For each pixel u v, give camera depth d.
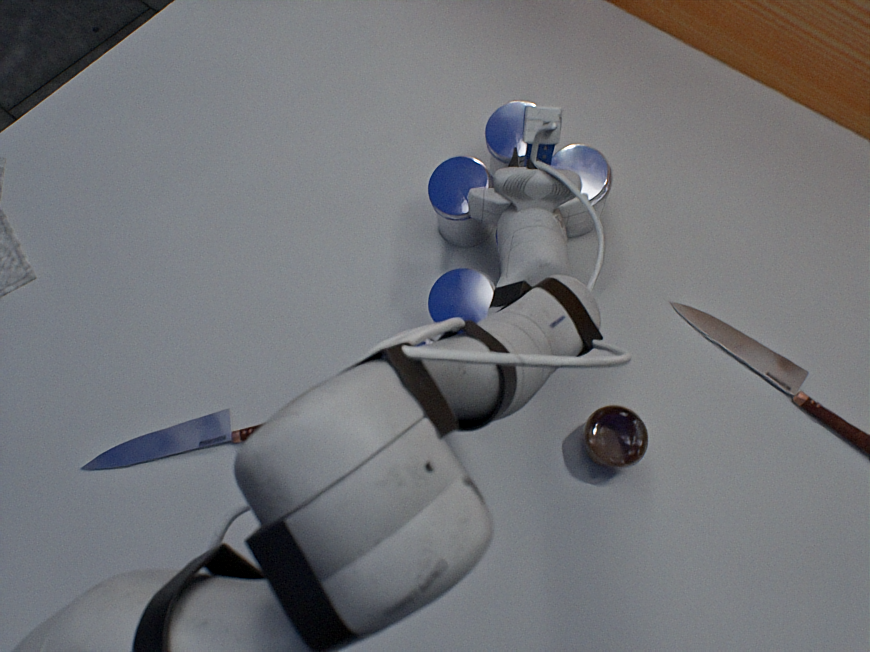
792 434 0.820
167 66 1.081
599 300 0.898
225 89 1.059
